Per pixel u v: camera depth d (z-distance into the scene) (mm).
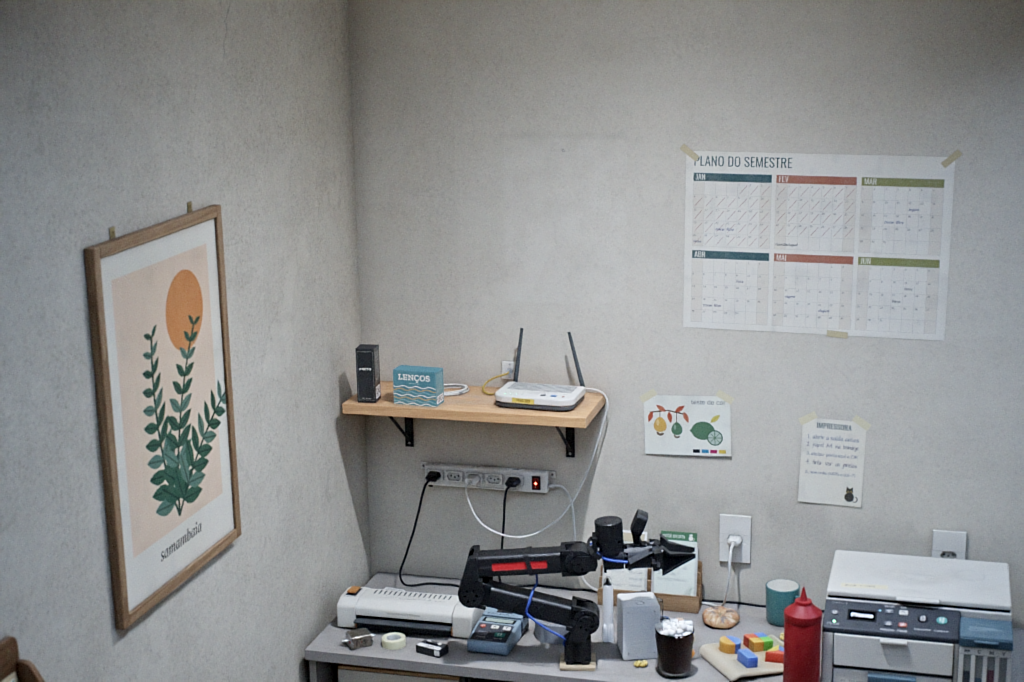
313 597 3795
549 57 3724
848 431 3741
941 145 3531
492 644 3649
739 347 3765
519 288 3879
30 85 2535
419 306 3962
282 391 3559
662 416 3856
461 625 3734
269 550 3531
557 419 3692
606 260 3803
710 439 3834
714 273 3738
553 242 3828
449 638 3749
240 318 3330
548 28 3708
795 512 3824
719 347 3778
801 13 3546
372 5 3811
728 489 3856
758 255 3700
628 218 3764
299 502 3684
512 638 3671
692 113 3664
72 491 2716
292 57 3527
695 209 3714
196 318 3106
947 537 3728
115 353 2809
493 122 3798
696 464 3863
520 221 3838
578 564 3520
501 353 3932
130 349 2860
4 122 2471
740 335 3757
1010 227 3533
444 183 3868
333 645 3724
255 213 3377
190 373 3092
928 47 3490
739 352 3768
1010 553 3706
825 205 3631
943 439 3685
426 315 3962
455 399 3849
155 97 2932
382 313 3994
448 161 3852
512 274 3876
